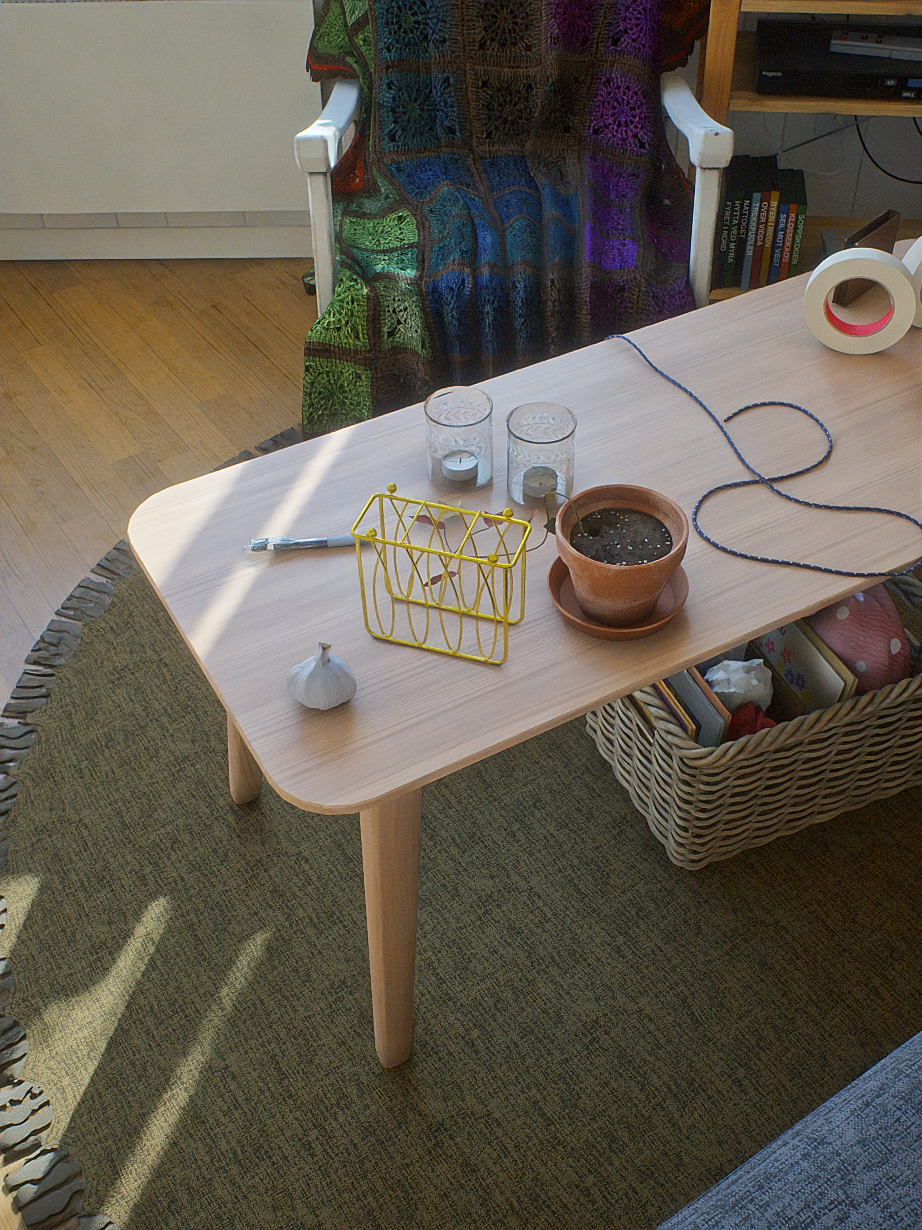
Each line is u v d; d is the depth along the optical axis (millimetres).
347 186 2301
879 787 1784
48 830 1791
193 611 1363
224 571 1405
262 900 1706
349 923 1679
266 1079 1534
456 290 1903
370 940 1429
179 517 1469
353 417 2038
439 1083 1527
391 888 1370
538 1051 1552
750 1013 1581
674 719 1598
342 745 1233
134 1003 1606
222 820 1798
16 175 2651
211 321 2689
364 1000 1603
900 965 1622
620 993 1603
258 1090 1525
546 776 1840
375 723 1251
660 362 1664
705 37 2466
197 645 1328
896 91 2237
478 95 2219
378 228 2135
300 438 2399
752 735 1586
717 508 1463
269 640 1331
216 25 2450
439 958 1641
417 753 1224
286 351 2606
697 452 1534
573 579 1311
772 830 1732
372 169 2218
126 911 1698
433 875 1728
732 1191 1029
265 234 2827
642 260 1990
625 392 1620
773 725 1634
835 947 1642
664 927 1666
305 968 1635
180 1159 1470
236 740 1715
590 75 2219
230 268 2835
